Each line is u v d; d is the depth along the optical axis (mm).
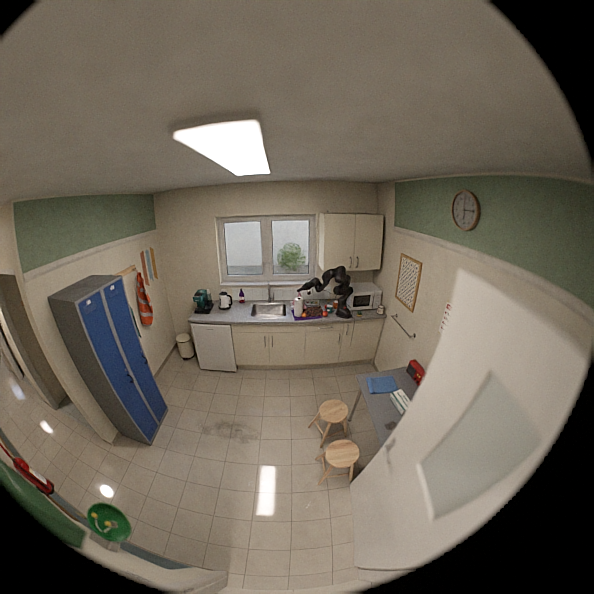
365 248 2561
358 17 146
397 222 2204
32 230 966
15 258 823
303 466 1411
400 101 396
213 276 3150
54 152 468
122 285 1645
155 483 1086
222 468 1407
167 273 3195
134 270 2449
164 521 674
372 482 775
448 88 246
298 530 701
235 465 1453
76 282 1461
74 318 1116
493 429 205
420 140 663
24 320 1438
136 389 1604
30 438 772
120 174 1191
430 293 1590
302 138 868
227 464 1460
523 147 264
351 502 898
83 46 121
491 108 215
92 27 92
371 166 1442
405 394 1334
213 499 1039
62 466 743
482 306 424
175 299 3303
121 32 136
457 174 1102
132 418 1412
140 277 2396
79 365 1268
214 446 1672
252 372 2881
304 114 592
